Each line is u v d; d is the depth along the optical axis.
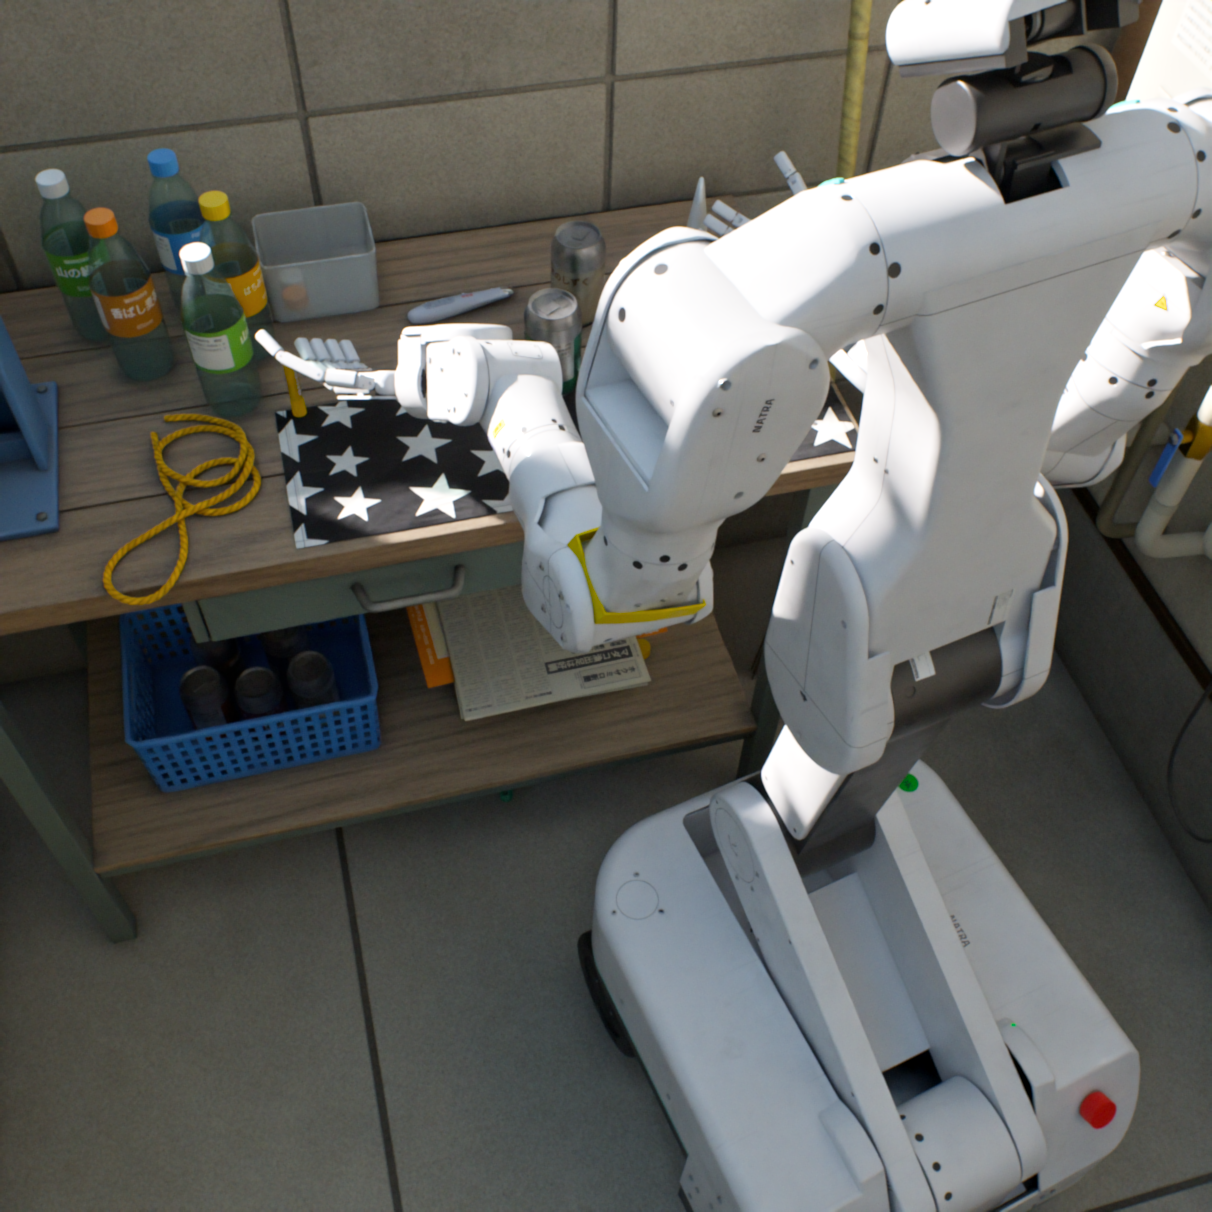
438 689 1.975
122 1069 1.838
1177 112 0.873
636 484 0.847
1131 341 1.024
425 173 1.672
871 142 1.827
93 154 1.536
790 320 0.788
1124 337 1.027
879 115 1.793
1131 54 1.722
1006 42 0.736
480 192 1.715
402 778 1.877
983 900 1.630
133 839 1.804
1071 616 2.272
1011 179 0.834
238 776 1.861
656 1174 1.773
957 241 0.810
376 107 1.590
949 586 1.056
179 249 1.509
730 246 0.825
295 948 1.957
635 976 1.559
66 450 1.459
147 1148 1.774
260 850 2.056
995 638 1.152
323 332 1.596
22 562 1.357
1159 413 1.730
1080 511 2.180
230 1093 1.823
